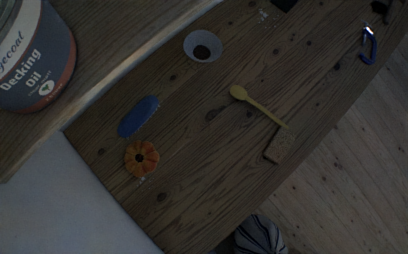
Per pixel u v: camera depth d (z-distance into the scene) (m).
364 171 1.731
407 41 1.909
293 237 1.656
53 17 0.267
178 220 0.789
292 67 0.868
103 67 0.348
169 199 0.797
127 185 0.799
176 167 0.811
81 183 0.649
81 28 0.356
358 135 1.766
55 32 0.272
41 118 0.336
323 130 0.841
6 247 0.252
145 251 0.662
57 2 0.362
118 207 0.765
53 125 0.337
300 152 0.828
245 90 0.810
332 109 0.852
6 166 0.325
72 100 0.341
